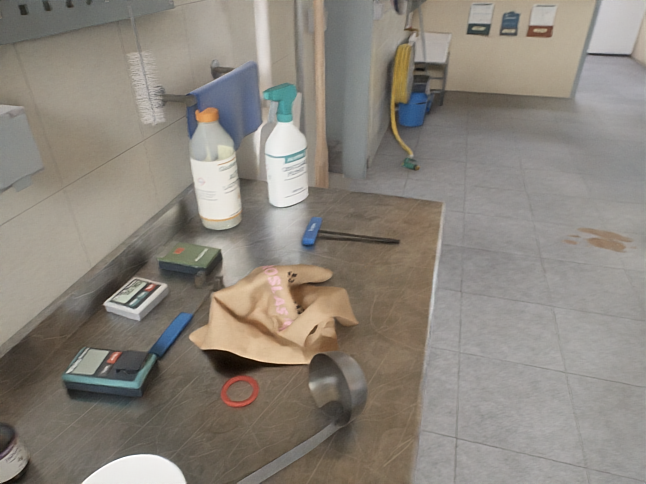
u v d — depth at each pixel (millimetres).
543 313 2043
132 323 710
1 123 495
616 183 3147
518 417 1594
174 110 901
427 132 4037
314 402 584
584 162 3454
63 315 666
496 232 2623
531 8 4590
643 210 2824
